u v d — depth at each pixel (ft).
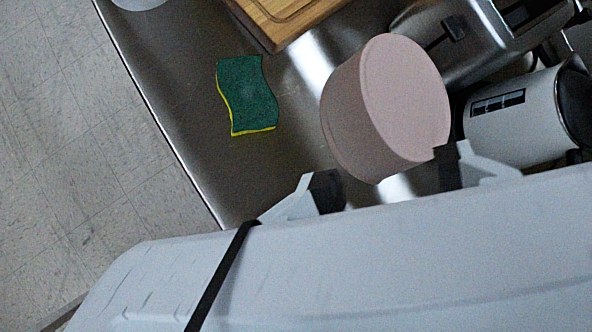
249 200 1.608
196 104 1.590
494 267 0.207
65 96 4.090
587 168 0.246
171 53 1.581
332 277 0.256
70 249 3.943
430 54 1.627
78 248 3.972
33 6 4.035
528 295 0.186
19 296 3.686
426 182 1.829
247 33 1.678
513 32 1.304
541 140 1.377
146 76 1.544
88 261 3.989
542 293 0.183
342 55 1.784
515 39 1.306
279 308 0.246
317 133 1.713
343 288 0.242
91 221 4.051
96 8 1.508
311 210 0.456
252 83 1.575
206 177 1.572
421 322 0.203
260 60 1.593
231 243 0.331
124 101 4.288
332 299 0.237
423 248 0.248
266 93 1.586
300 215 0.443
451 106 1.876
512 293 0.189
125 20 1.538
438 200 0.290
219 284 0.267
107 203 4.125
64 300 3.849
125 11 1.541
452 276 0.215
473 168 0.365
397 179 1.790
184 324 0.272
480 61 1.409
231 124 1.620
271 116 1.579
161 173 4.330
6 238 3.720
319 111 1.726
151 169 4.303
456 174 0.400
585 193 0.224
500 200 0.258
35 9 4.042
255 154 1.634
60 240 3.920
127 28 1.538
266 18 1.560
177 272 0.329
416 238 0.260
